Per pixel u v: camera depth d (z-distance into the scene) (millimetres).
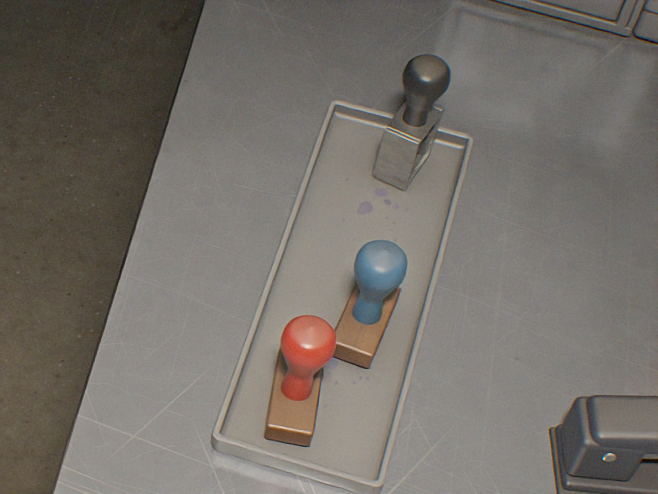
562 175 1066
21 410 2137
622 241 1031
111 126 2492
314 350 864
